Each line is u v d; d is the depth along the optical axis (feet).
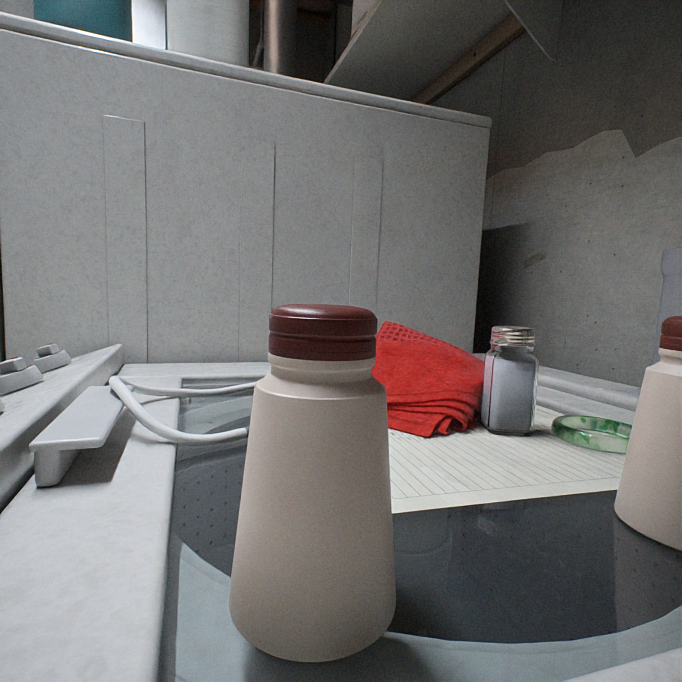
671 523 0.693
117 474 0.821
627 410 1.489
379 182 2.387
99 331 2.036
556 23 2.580
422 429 1.185
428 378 1.367
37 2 1.938
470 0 2.864
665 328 0.737
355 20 3.824
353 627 0.456
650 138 2.152
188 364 2.047
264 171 2.186
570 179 2.583
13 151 1.861
